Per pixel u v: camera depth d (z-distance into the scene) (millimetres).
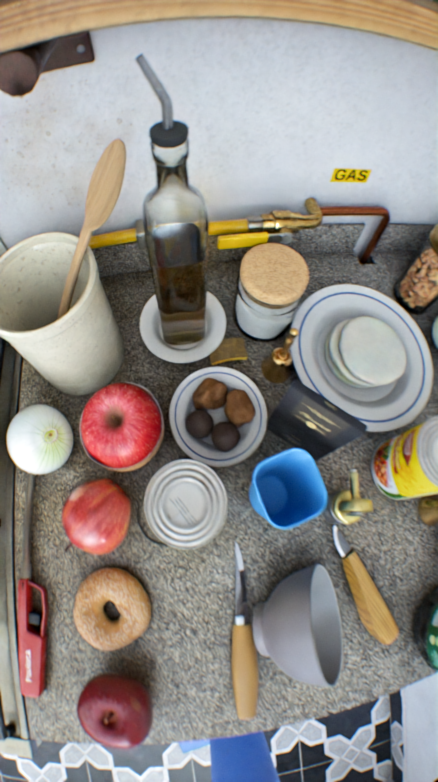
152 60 250
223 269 508
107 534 307
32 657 295
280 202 425
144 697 260
